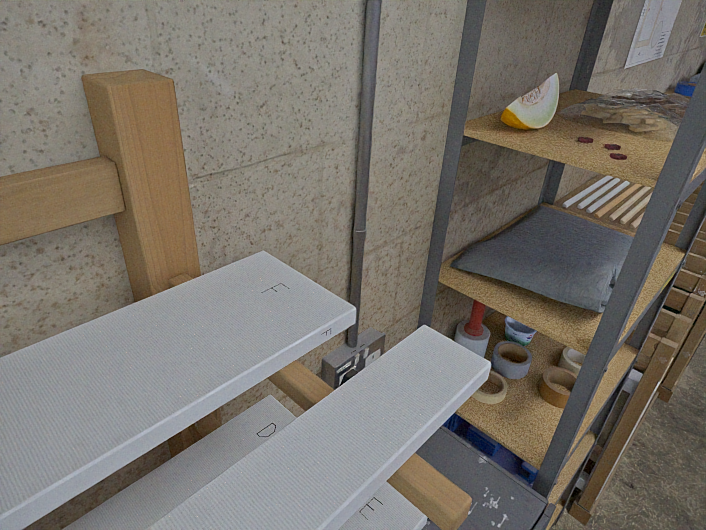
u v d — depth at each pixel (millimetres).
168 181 467
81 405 336
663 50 1741
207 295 454
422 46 758
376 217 854
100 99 414
